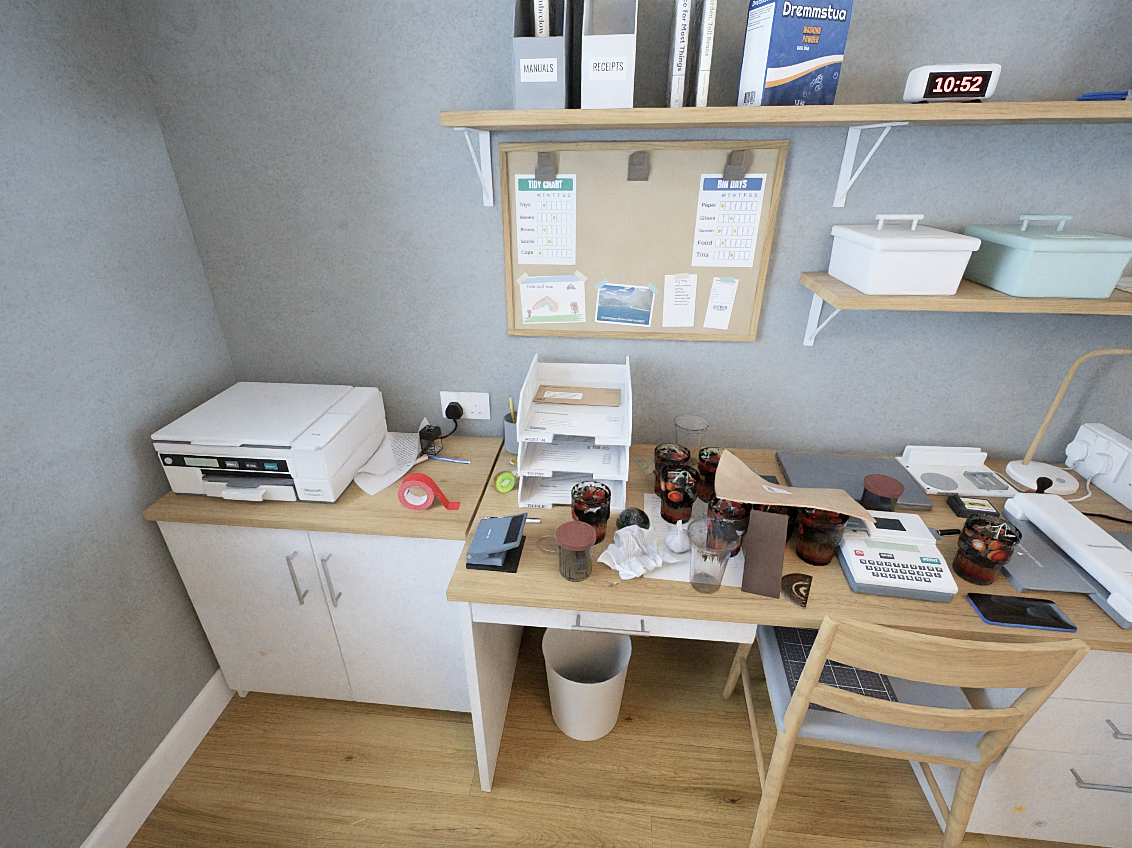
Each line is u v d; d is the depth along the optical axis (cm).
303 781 141.7
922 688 114.0
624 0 109.3
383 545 126.3
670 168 122.6
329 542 127.7
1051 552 108.6
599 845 128.1
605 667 163.6
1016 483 135.3
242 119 128.6
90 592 118.4
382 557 128.1
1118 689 100.4
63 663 113.0
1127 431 140.5
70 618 114.1
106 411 120.4
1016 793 117.1
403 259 140.0
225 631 147.1
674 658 175.3
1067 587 99.9
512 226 132.1
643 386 149.1
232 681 157.3
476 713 124.4
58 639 111.8
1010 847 127.2
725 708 159.4
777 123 100.7
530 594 102.4
